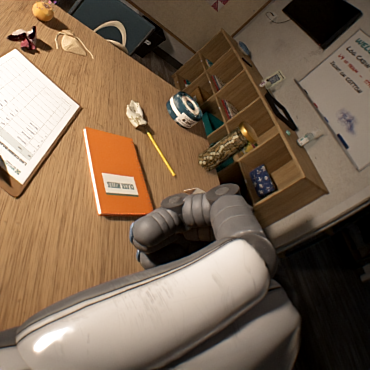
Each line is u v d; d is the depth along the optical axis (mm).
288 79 2450
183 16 3264
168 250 167
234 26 3341
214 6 3198
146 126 858
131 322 68
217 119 2678
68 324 67
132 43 1459
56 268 386
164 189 703
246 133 817
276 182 1968
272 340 72
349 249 3087
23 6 852
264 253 89
